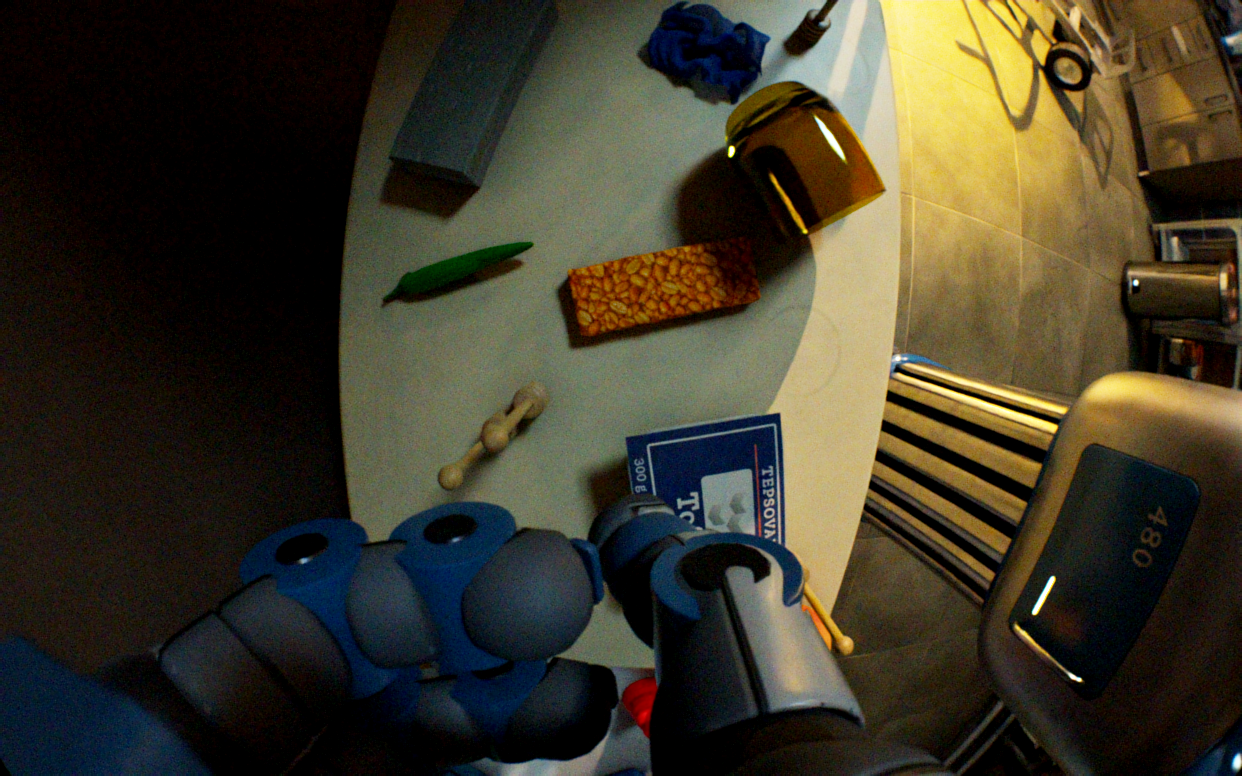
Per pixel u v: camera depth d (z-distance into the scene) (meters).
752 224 0.272
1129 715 0.094
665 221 0.271
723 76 0.244
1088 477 0.217
